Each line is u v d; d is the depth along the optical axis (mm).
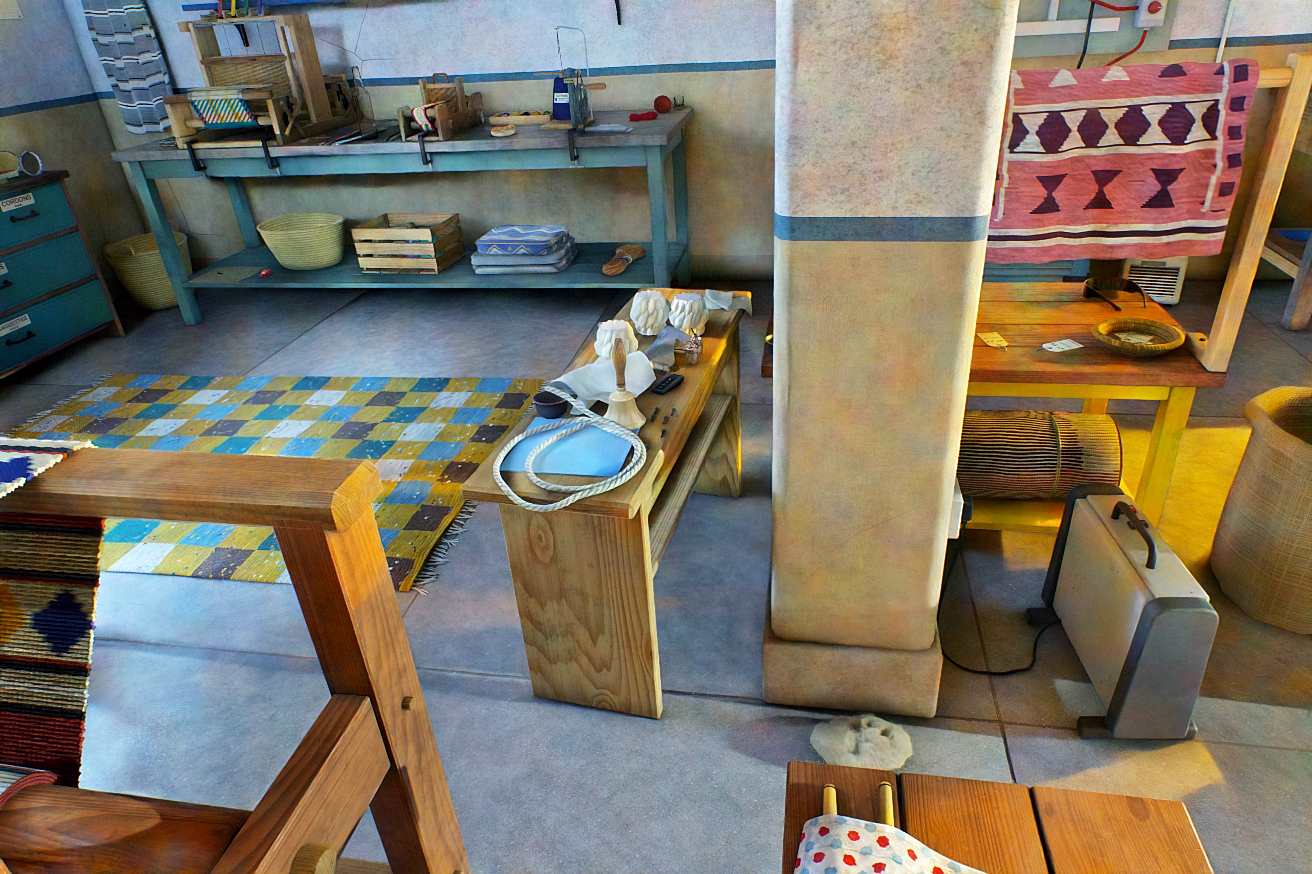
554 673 1625
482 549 2135
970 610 1825
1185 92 1402
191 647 1872
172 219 4305
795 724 1577
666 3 3406
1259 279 3516
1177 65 1402
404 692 1028
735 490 2264
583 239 3962
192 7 3537
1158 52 3187
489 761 1543
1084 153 1478
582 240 3965
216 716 1682
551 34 3543
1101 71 1420
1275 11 3060
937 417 1279
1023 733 1527
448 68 3688
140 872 827
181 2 3754
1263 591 1703
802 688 1582
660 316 1836
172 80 3941
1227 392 2645
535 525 1451
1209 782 1415
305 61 3407
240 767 1565
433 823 1122
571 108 3056
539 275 3505
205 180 4164
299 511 843
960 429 1304
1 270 3156
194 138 3425
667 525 1627
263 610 1971
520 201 3925
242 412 2932
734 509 2227
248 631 1907
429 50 3664
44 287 3334
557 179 3842
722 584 1954
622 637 1524
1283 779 1411
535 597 1538
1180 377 1640
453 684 1721
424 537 2185
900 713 1569
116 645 1891
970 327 1210
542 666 1625
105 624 1960
